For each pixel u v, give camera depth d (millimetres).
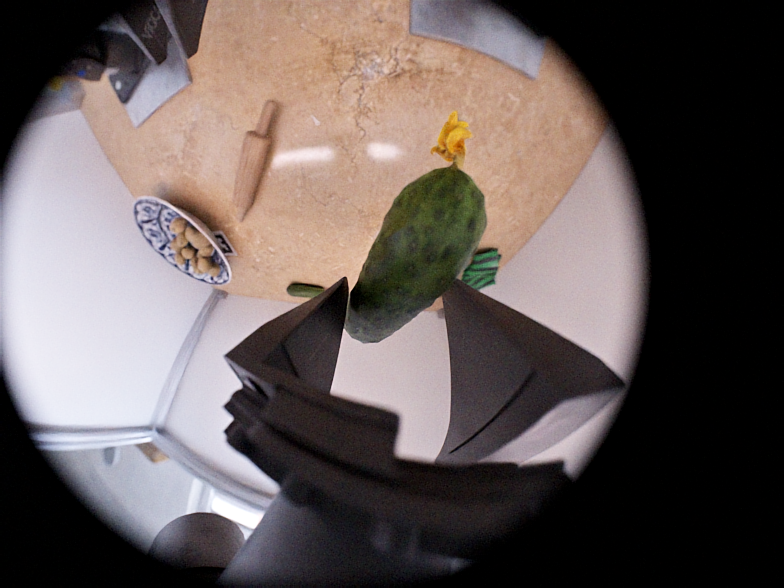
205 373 423
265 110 126
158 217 283
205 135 164
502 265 272
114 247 227
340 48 75
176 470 355
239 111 140
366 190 225
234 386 400
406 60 72
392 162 181
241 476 202
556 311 116
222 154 193
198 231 297
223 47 65
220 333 539
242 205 236
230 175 225
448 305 62
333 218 279
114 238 224
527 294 194
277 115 148
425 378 370
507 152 105
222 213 298
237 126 158
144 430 195
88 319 152
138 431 175
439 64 63
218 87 108
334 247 340
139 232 299
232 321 578
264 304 630
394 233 51
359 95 119
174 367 396
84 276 149
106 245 204
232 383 406
